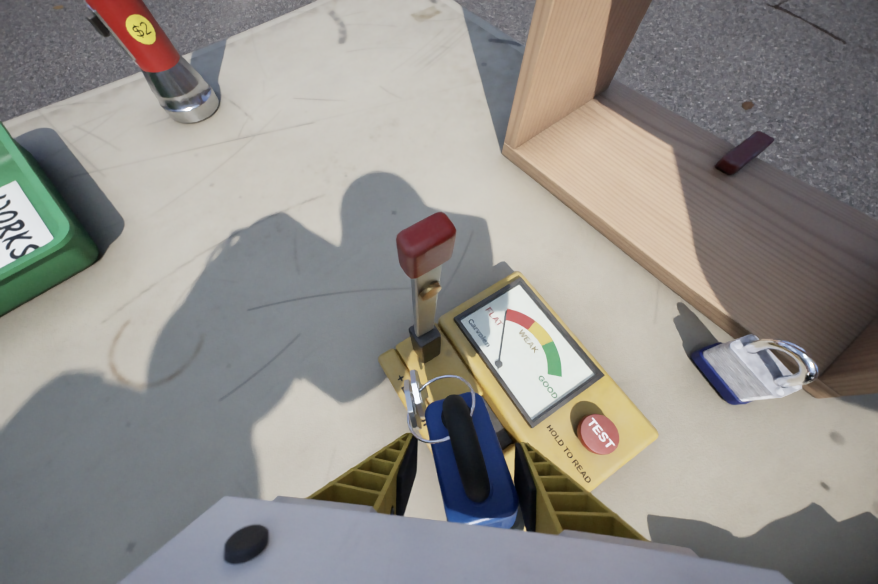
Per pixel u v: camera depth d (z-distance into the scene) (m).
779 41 1.578
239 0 1.919
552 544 0.054
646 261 0.288
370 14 0.481
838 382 0.228
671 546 0.069
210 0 1.924
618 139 0.340
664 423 0.242
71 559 0.222
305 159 0.366
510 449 0.214
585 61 0.303
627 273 0.294
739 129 1.368
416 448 0.131
